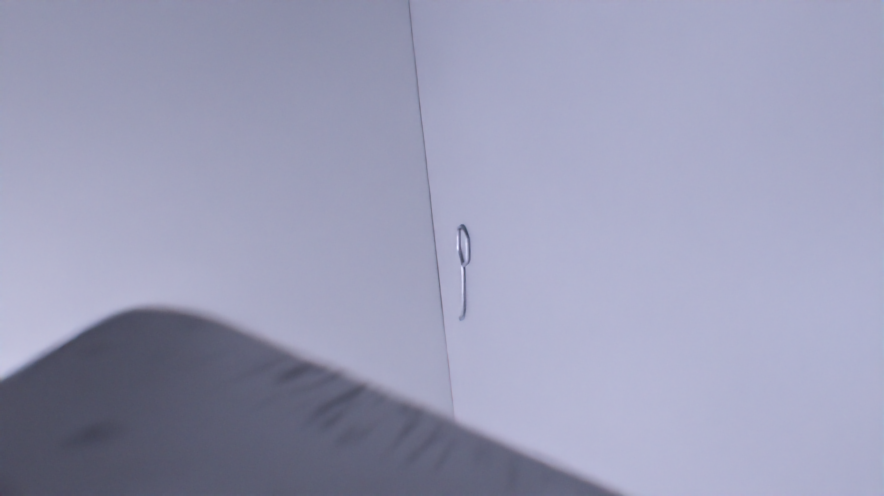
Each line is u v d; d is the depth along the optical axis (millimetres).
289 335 781
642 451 390
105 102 674
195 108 706
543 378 532
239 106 722
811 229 240
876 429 225
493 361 662
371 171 787
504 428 660
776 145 251
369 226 796
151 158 698
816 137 232
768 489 285
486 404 712
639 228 356
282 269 766
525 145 494
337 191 776
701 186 299
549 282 489
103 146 679
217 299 744
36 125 655
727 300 293
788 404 266
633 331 379
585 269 427
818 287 241
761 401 281
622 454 416
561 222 452
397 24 772
